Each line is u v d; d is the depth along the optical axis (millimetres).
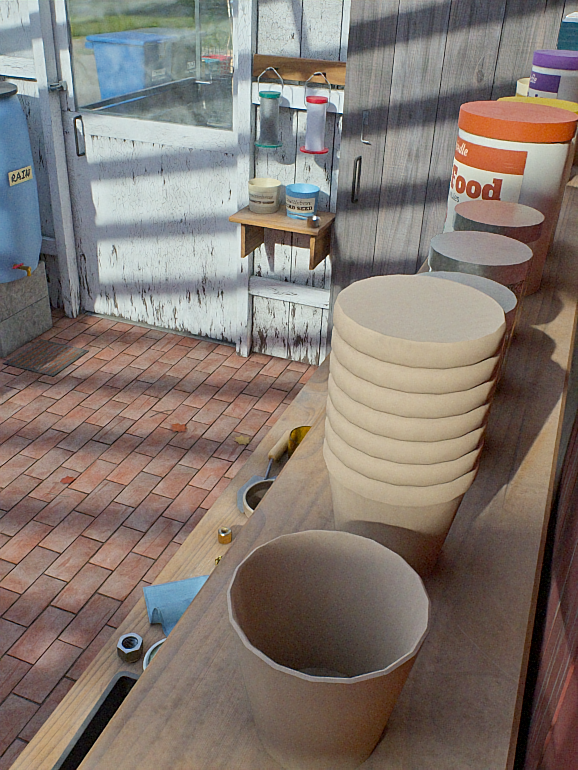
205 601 369
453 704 323
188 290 3966
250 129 3340
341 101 3147
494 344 313
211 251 3806
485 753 304
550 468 477
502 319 323
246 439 3248
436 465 332
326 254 3449
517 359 605
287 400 3548
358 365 319
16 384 3576
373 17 2871
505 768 299
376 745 305
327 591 320
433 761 300
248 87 3250
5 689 2126
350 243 3326
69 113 3746
